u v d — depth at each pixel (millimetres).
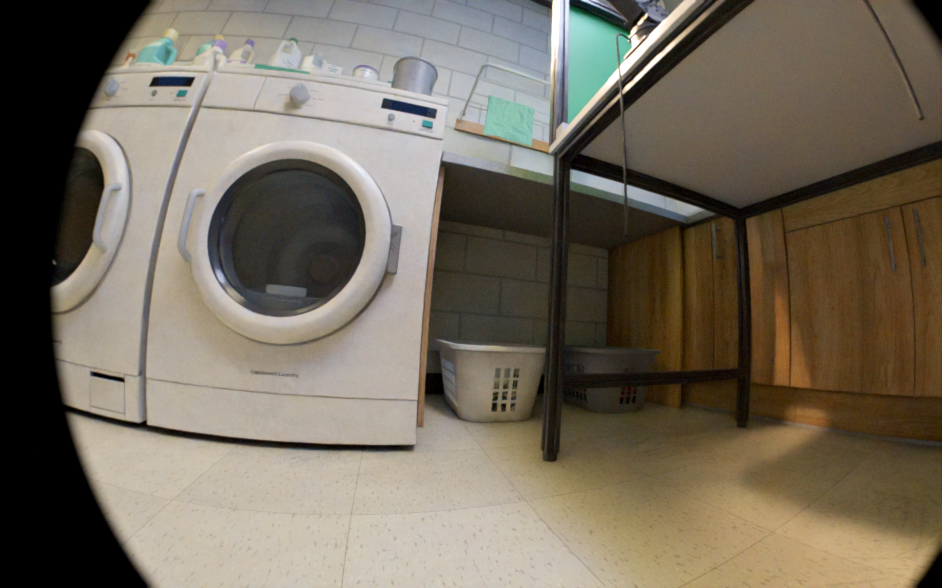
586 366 1370
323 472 575
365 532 406
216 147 620
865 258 811
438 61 1721
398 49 1627
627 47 1091
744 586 299
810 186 880
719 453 809
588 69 1002
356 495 511
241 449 585
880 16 292
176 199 574
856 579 246
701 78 556
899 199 703
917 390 624
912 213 667
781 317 1082
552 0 2131
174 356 552
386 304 774
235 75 635
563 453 837
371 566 334
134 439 444
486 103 1821
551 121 910
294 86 705
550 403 786
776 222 1122
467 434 959
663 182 1001
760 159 804
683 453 827
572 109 956
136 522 237
